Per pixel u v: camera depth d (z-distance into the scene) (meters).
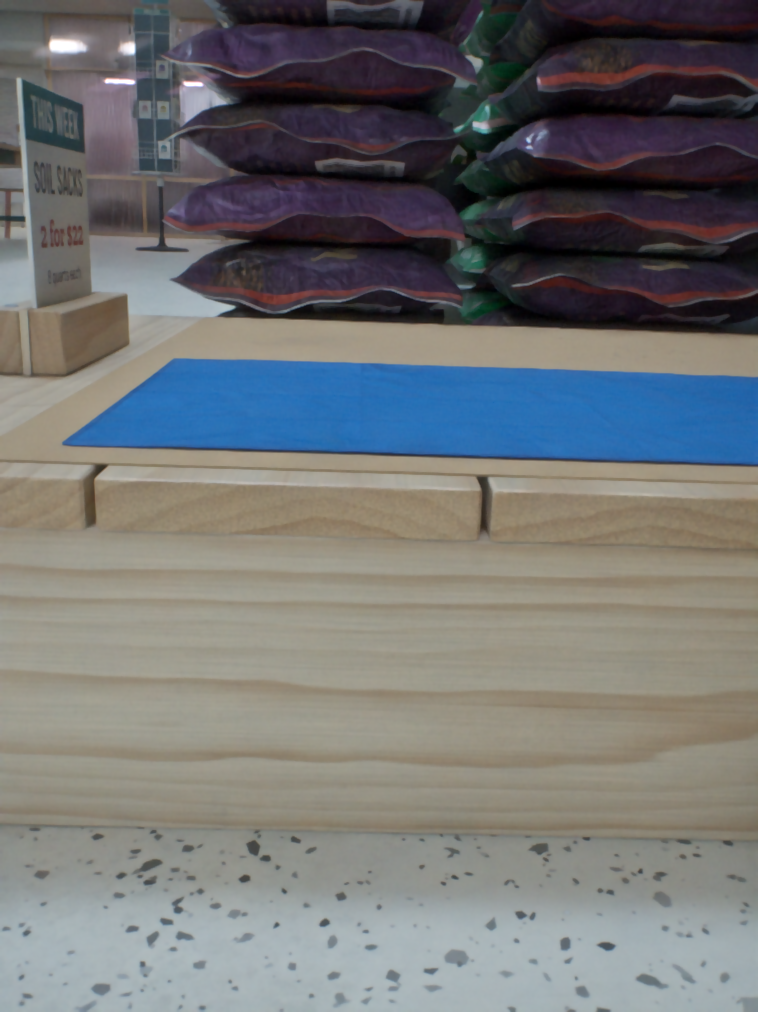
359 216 1.063
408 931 0.368
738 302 1.073
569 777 0.418
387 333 0.890
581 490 0.381
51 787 0.417
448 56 1.008
